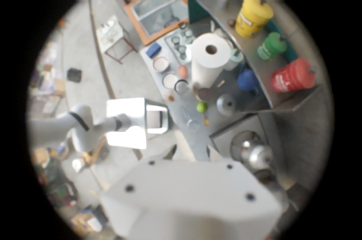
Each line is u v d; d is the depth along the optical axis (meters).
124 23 1.494
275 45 0.195
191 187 0.053
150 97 1.486
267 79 0.281
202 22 0.514
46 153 1.115
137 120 0.689
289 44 0.211
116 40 1.042
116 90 1.572
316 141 0.234
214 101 0.538
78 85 1.742
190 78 0.549
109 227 1.974
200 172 0.070
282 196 0.265
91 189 1.892
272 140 0.495
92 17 1.638
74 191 1.913
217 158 0.110
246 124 0.438
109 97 1.603
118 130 0.596
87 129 0.361
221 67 0.280
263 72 0.281
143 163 0.083
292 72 0.181
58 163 2.038
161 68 0.553
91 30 1.642
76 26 1.755
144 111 0.682
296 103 0.199
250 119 0.434
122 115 0.658
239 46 0.289
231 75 0.515
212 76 0.342
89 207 2.032
